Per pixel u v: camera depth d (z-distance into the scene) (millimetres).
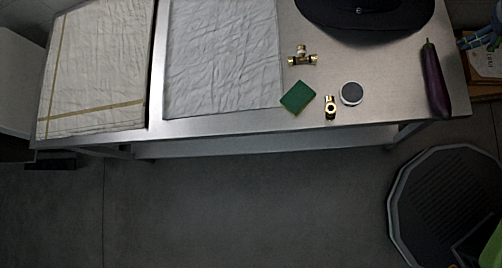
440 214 1110
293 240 1494
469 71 1235
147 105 878
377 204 1427
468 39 597
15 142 1388
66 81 994
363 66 738
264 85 791
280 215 1540
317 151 1565
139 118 866
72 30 1049
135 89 896
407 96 693
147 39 925
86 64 983
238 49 835
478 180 1094
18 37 1104
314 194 1520
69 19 1066
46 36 1335
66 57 1024
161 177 1763
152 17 938
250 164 1642
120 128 883
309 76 769
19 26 1207
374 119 703
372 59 736
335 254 1424
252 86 799
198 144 1507
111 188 1840
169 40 900
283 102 745
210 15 888
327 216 1478
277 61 798
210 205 1648
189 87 849
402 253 1189
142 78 896
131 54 934
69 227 1868
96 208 1839
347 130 1335
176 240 1652
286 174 1580
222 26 867
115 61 946
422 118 673
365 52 745
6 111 1045
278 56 801
